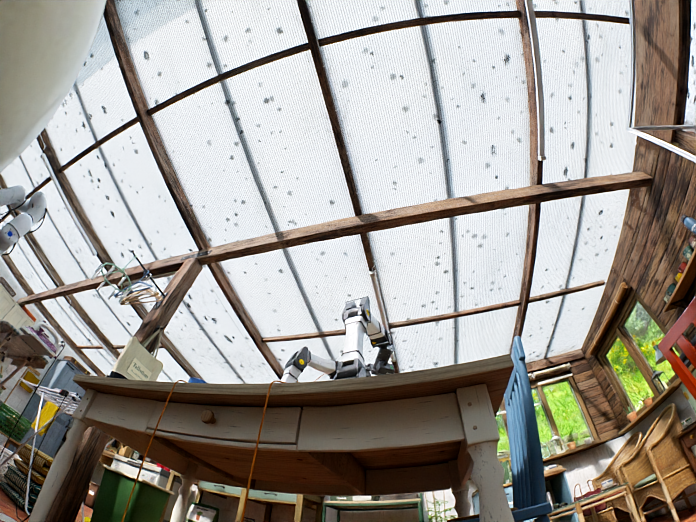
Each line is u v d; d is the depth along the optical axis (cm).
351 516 230.6
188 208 221.7
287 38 155.5
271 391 63.8
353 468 88.4
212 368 354.6
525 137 180.4
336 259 247.0
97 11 12.2
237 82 171.6
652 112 135.6
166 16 141.8
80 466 83.8
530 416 60.0
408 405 59.8
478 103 171.6
